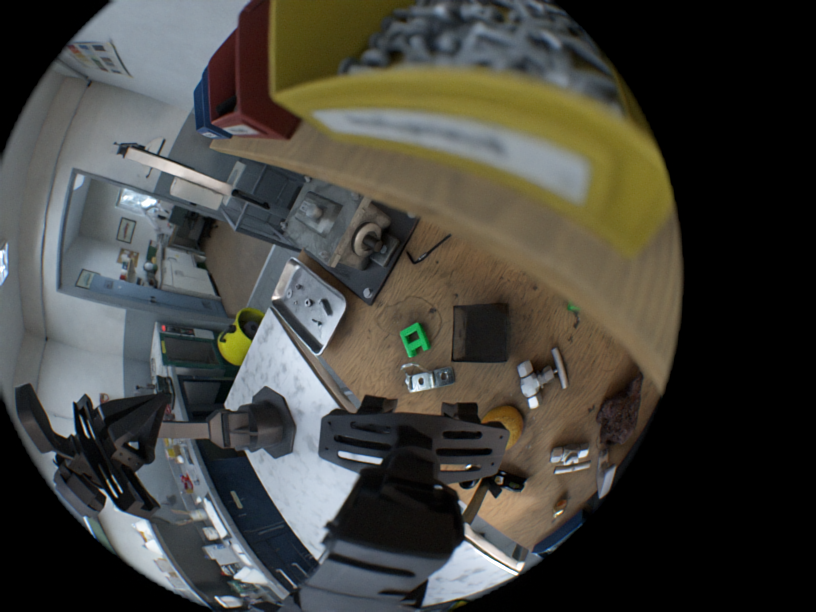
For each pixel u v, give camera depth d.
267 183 2.088
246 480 1.090
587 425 0.164
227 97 0.150
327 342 0.513
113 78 0.682
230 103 0.141
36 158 0.599
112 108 0.963
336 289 0.580
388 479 0.096
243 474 1.123
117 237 3.445
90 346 1.580
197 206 1.816
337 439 0.173
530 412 0.250
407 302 0.451
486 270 0.359
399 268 0.478
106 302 1.587
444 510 0.077
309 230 0.492
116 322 1.723
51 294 1.138
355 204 0.420
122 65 0.487
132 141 1.223
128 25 0.183
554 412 0.220
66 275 1.995
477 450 0.143
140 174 1.394
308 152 0.096
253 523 0.815
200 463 1.016
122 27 0.180
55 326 1.227
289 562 0.623
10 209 0.436
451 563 0.178
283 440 0.551
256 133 0.118
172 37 0.311
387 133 0.051
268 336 0.690
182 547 0.616
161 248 3.312
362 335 0.505
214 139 0.275
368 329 0.498
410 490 0.087
